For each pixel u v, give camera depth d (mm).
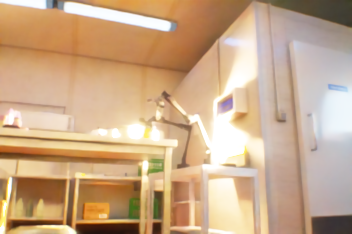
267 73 2732
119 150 1818
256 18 2843
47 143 1698
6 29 4284
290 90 2770
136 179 4253
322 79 2821
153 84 5407
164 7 3803
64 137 1695
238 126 2955
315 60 2851
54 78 4870
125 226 4667
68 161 2369
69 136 1704
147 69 5439
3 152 2228
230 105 3046
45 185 4456
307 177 2498
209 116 3656
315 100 2728
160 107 2240
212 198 3378
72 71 4992
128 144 1840
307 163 2531
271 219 2388
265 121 2599
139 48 4845
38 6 3606
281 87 2744
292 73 2793
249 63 2862
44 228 1812
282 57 2834
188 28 4265
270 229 2364
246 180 2731
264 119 2596
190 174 2075
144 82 5359
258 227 2055
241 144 2792
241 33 3067
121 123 5047
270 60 2778
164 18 4035
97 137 1753
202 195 1909
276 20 2925
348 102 2864
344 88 2889
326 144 2648
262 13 2889
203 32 4363
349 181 2637
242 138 2862
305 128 2613
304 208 2491
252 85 2775
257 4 2895
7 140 1635
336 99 2819
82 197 4581
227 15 3954
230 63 3244
